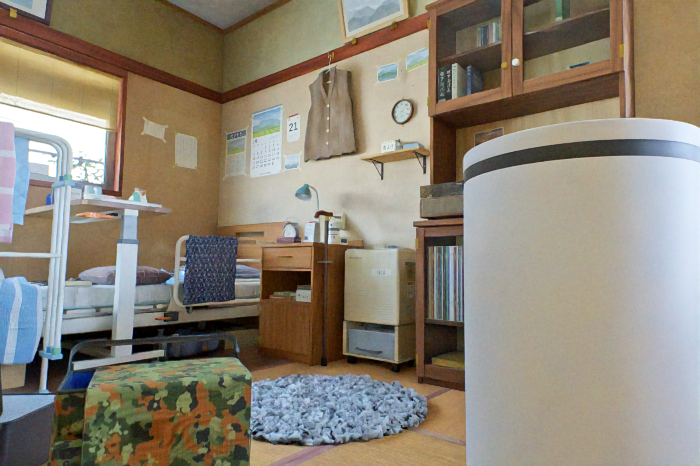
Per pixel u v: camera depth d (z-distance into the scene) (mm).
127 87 3061
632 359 562
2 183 1439
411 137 2481
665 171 584
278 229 3013
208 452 752
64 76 2784
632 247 572
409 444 1251
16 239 2548
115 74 3001
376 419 1349
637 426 555
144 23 3176
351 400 1565
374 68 2682
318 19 3013
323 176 2882
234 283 2464
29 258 2591
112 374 793
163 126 3246
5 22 2541
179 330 2511
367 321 2209
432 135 2085
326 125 2816
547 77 1761
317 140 2838
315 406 1520
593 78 1670
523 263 624
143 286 2187
